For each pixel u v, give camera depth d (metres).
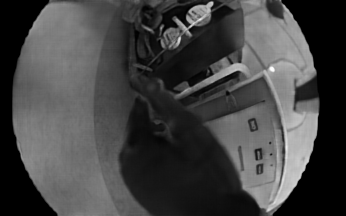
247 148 0.142
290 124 0.257
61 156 0.135
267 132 0.115
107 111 0.311
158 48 0.369
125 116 0.361
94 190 0.159
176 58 0.280
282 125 0.113
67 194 0.082
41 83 0.128
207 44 0.239
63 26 0.192
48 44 0.138
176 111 0.061
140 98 0.095
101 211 0.125
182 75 0.396
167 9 0.309
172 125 0.056
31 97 0.086
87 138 0.223
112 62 0.401
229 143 0.173
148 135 0.051
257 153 0.121
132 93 0.433
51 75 0.165
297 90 0.199
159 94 0.069
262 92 0.169
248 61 0.678
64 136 0.167
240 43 0.236
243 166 0.139
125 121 0.353
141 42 0.451
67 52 0.225
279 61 0.318
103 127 0.278
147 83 0.075
